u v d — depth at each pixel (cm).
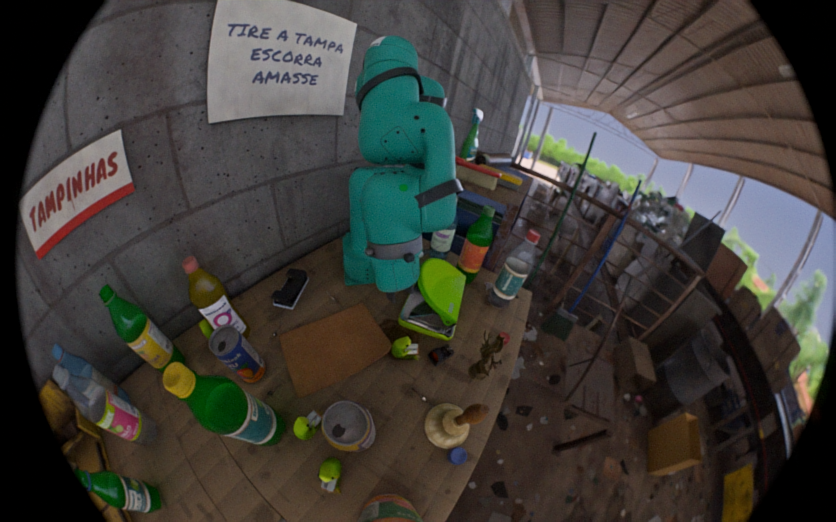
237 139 27.4
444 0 43.1
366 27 33.9
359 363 35.6
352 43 34.1
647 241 158.0
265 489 14.1
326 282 50.5
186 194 22.6
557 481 60.3
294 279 44.5
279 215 45.2
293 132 37.7
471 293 57.4
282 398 26.8
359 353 37.3
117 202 9.9
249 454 17.3
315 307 43.8
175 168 18.7
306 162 45.1
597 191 400.6
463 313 51.1
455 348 42.8
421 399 32.7
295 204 48.2
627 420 82.7
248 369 24.2
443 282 45.0
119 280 12.4
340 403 20.4
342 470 20.6
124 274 13.4
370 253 26.3
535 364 121.1
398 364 37.7
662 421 74.6
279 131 34.6
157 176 16.0
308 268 52.9
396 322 45.5
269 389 27.1
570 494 52.7
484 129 143.5
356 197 40.6
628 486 45.4
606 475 56.3
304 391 28.8
